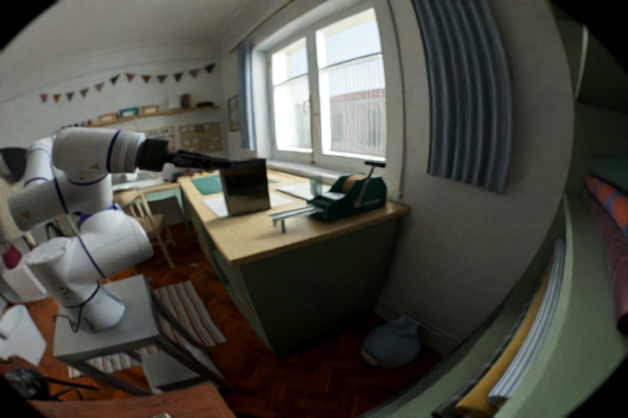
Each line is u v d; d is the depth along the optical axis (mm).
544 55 220
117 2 447
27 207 208
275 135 1845
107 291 459
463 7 250
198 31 1444
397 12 471
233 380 781
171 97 1928
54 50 636
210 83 2204
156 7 732
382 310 1200
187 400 238
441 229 792
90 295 374
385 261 974
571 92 227
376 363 818
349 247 788
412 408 200
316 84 1211
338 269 811
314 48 1066
